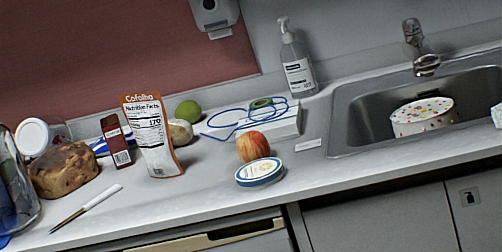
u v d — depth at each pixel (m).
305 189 2.277
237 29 2.814
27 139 2.796
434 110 2.541
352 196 2.349
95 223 2.434
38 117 2.978
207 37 2.832
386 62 2.784
